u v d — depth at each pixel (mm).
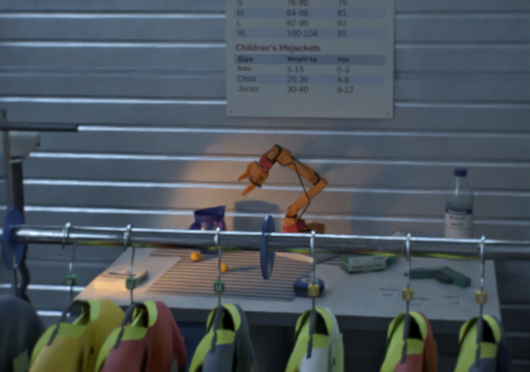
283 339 3576
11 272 3217
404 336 1469
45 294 3742
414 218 3500
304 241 1502
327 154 3499
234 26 3458
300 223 3338
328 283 3121
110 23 3525
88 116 3597
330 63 3435
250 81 3484
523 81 3363
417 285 3097
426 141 3443
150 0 3491
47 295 3741
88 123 3602
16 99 3626
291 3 3417
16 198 3232
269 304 2944
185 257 3385
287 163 3298
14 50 3592
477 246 1468
